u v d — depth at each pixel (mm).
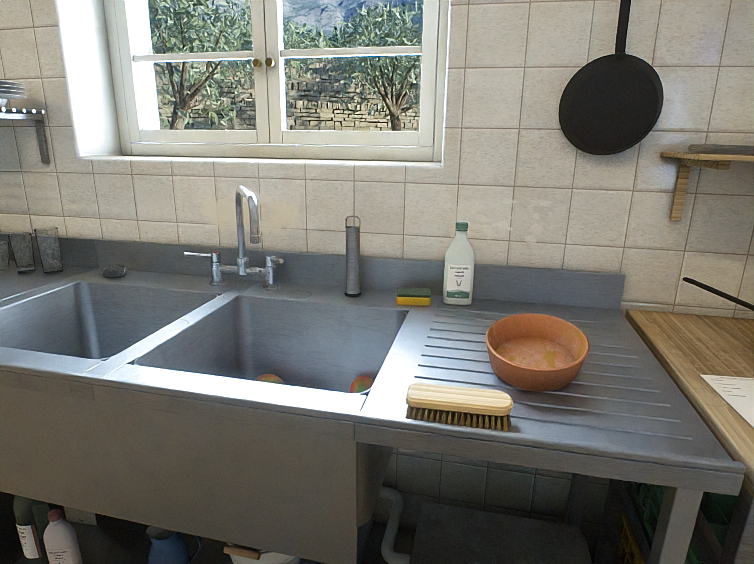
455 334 1125
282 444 830
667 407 822
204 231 1545
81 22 1539
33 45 1499
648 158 1207
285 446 829
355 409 806
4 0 1478
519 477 1538
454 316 1235
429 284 1406
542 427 761
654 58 1144
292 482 848
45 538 1256
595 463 694
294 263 1484
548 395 858
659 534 763
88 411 912
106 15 1626
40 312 1366
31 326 1341
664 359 1020
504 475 1548
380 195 1386
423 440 748
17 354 985
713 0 1086
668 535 739
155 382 883
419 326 1171
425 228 1383
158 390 839
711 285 1255
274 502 871
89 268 1642
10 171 1651
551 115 1229
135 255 1606
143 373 916
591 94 1126
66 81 1510
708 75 1129
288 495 859
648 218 1245
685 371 954
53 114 1551
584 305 1324
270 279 1426
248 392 854
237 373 1412
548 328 1084
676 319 1239
